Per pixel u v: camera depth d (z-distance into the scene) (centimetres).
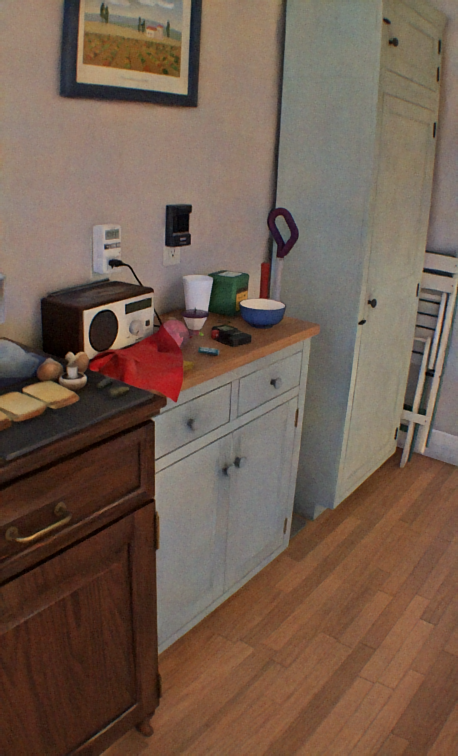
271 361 157.3
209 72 163.5
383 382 229.9
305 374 174.8
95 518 94.7
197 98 157.9
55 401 92.7
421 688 147.1
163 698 143.4
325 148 184.9
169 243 165.7
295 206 197.1
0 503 78.2
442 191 244.7
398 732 133.1
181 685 148.2
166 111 154.5
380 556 205.0
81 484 90.8
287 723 137.1
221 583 165.7
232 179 184.8
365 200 181.5
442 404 269.4
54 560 89.0
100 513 95.6
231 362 138.7
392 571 197.1
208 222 180.8
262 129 190.6
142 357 133.0
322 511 230.6
